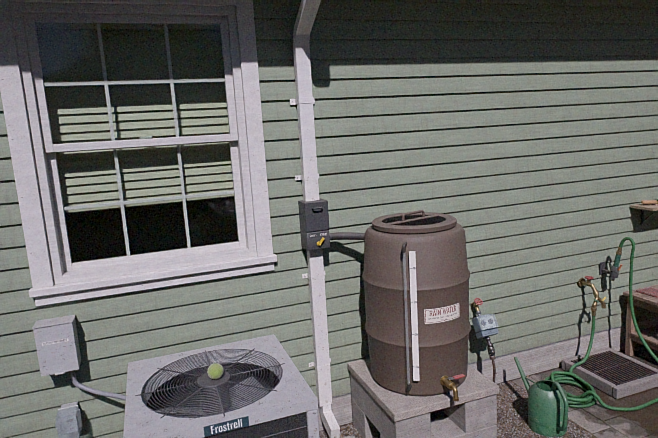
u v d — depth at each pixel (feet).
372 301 8.637
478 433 8.740
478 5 9.898
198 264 8.709
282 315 9.367
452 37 9.760
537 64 10.536
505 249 10.894
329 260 9.525
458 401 8.455
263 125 8.783
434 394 8.488
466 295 8.563
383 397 8.568
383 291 8.363
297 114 8.847
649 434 9.280
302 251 9.353
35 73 7.605
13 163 7.521
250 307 9.128
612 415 9.920
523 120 10.593
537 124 10.772
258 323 9.221
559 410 9.270
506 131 10.507
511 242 10.941
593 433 9.408
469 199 10.431
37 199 7.693
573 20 10.677
